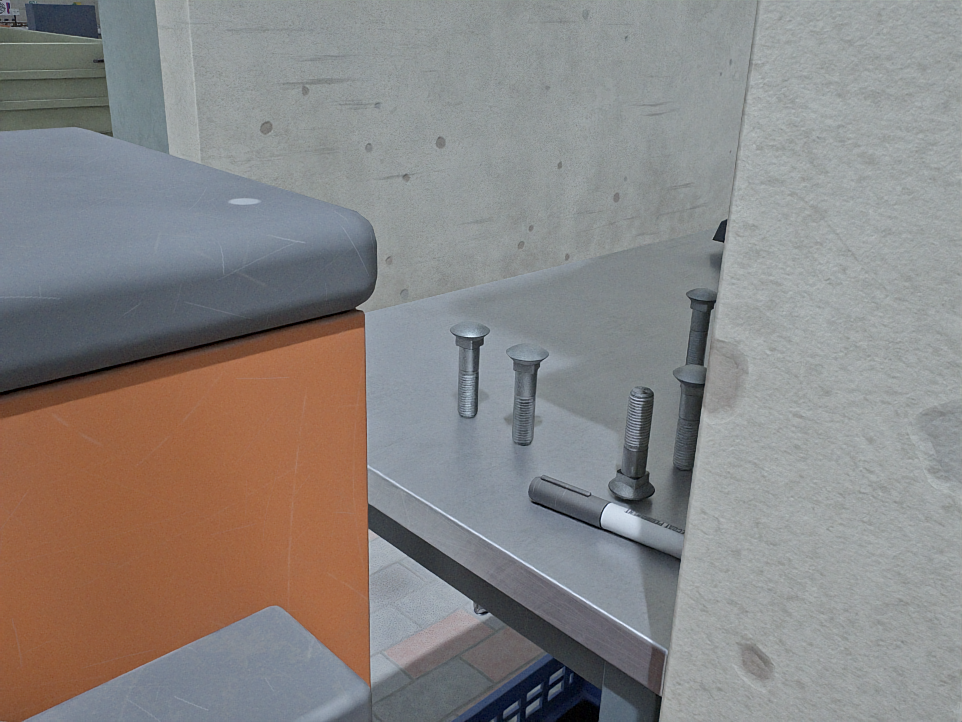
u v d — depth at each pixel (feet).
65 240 0.801
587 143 9.028
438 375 2.529
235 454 0.939
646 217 10.092
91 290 0.767
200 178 1.090
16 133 1.377
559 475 2.013
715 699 1.285
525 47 8.062
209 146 6.270
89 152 1.238
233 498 0.954
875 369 0.998
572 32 8.419
